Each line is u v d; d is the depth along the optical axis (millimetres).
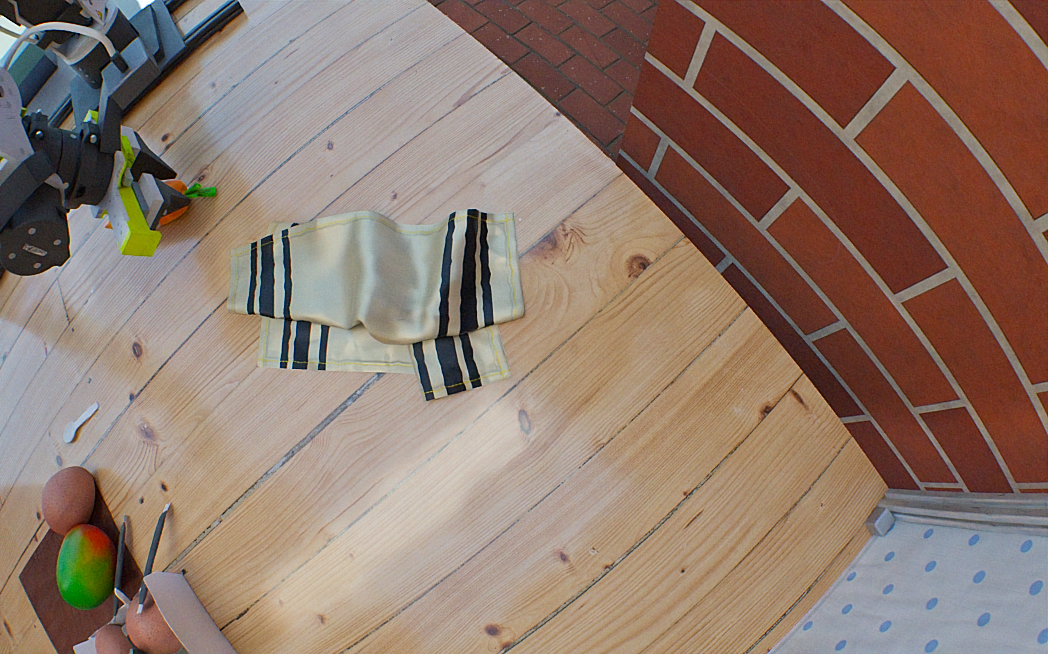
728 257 488
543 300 396
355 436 372
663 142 437
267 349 386
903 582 266
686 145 413
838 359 437
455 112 436
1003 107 152
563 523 359
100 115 268
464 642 336
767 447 370
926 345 313
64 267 406
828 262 362
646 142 459
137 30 437
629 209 414
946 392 318
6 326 389
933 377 324
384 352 386
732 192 408
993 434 284
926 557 265
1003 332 232
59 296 398
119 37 389
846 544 349
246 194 419
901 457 434
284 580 344
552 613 342
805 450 369
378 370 383
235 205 417
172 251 407
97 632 272
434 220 411
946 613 203
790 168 329
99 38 214
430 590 346
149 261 405
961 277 245
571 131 431
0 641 282
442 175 421
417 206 414
